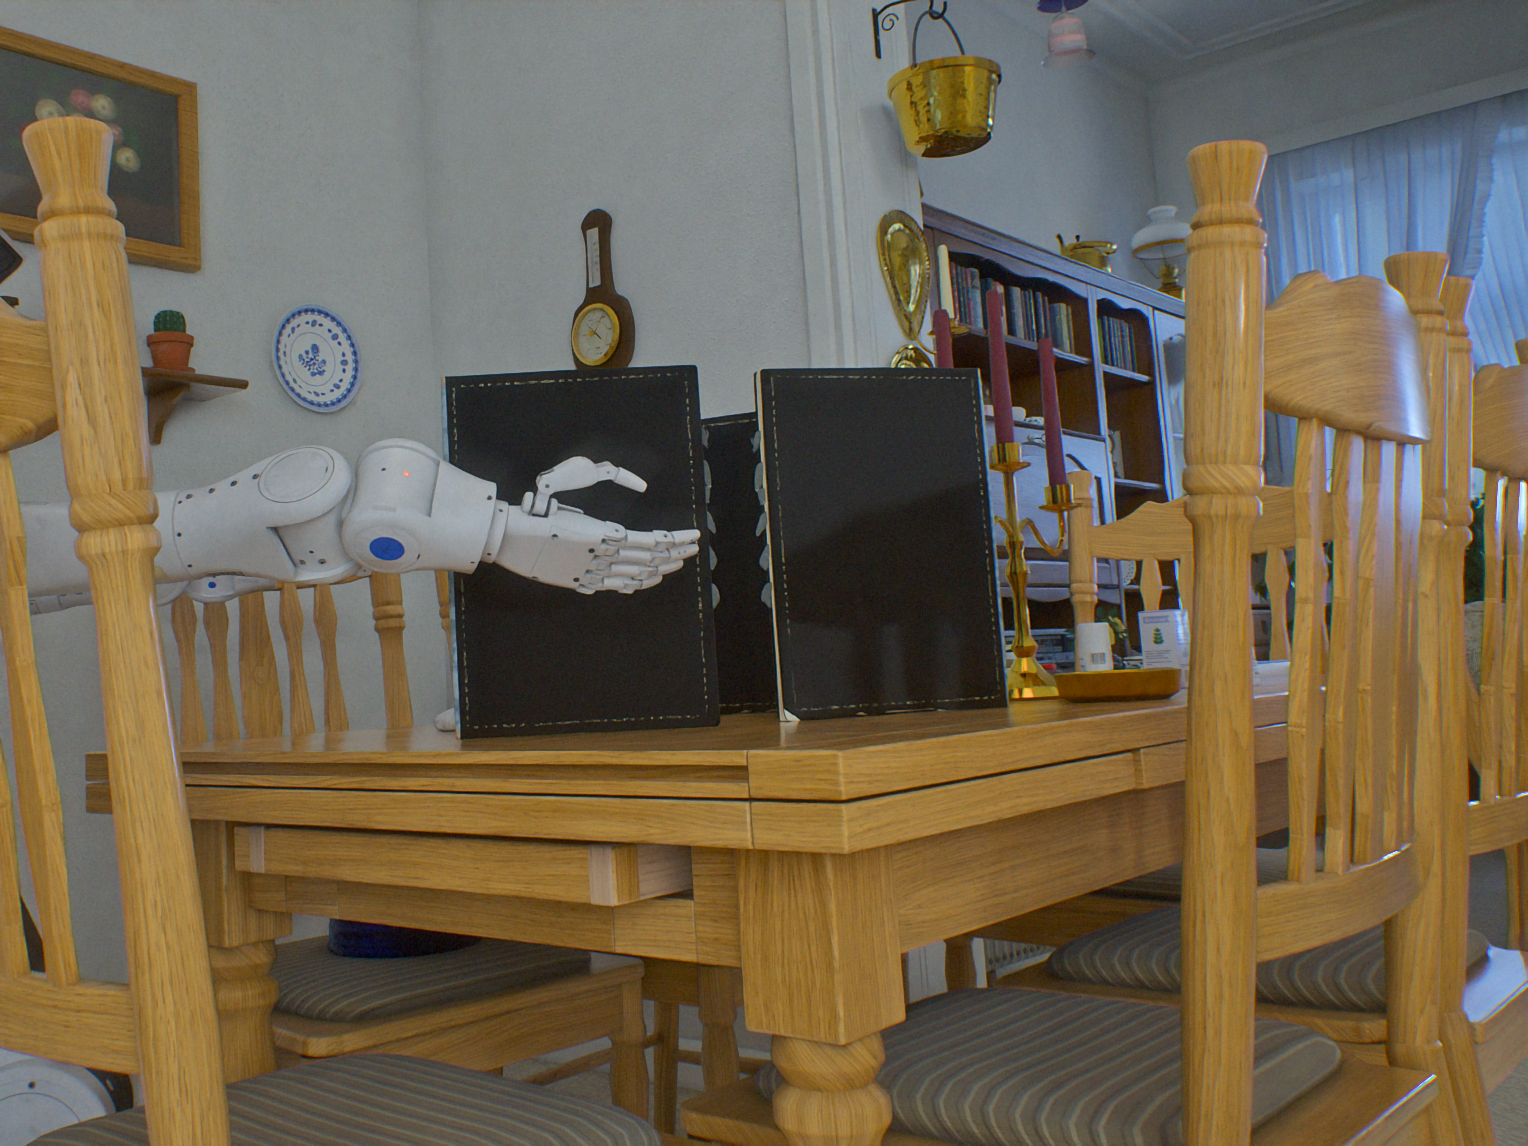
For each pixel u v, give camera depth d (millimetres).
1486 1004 1392
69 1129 1123
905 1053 1198
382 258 3401
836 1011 957
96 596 800
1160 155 6970
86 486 794
